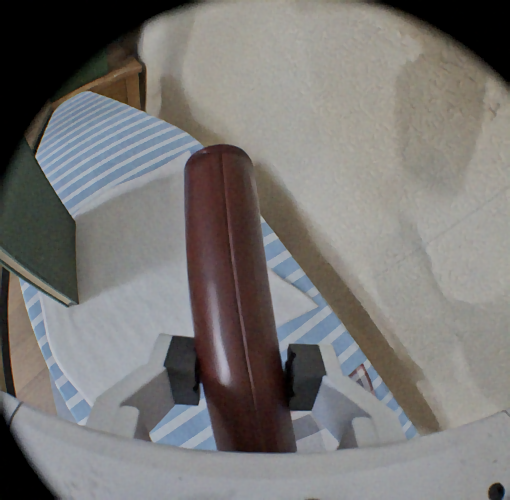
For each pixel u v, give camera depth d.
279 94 0.308
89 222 0.310
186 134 0.390
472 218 0.213
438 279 0.291
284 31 0.219
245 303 0.077
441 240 0.260
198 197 0.081
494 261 0.214
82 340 0.272
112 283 0.301
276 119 0.346
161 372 0.071
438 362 0.361
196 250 0.080
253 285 0.080
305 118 0.306
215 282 0.077
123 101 0.636
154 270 0.321
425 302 0.328
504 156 0.149
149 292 0.312
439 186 0.226
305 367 0.083
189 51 0.369
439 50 0.126
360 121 0.250
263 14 0.211
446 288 0.287
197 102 0.475
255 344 0.077
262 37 0.246
